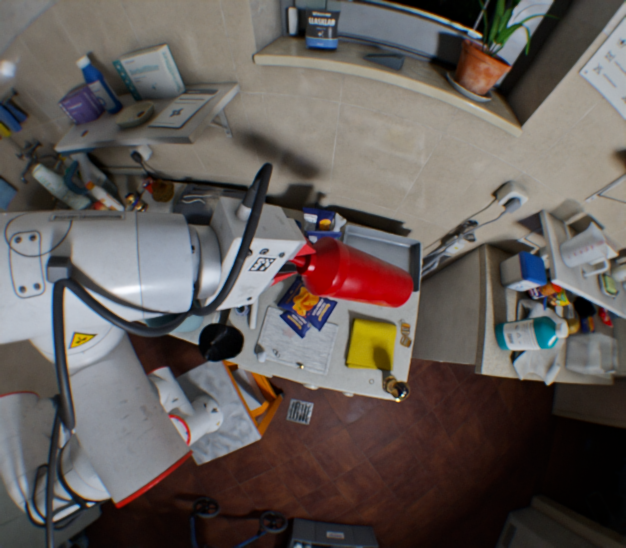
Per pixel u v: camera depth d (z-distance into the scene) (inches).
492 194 19.91
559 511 31.66
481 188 19.78
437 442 50.76
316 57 11.47
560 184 14.55
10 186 18.51
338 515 43.23
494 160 15.97
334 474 46.94
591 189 12.86
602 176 11.01
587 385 43.87
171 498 39.48
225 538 37.65
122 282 3.61
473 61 9.24
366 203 28.41
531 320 19.13
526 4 5.29
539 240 23.36
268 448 47.71
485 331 24.95
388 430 51.26
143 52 9.00
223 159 24.69
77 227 2.85
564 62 6.29
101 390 4.04
